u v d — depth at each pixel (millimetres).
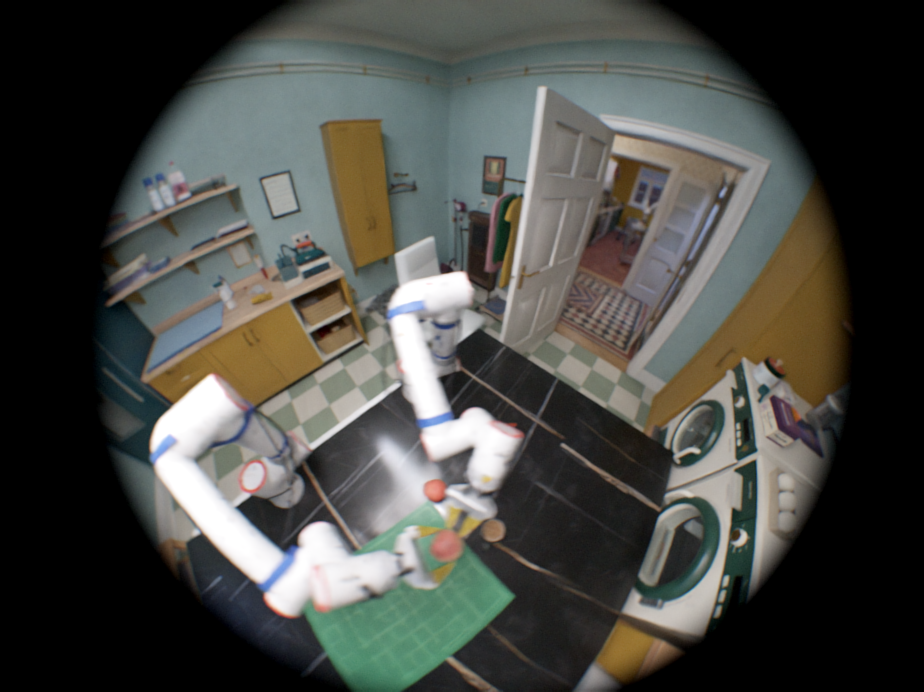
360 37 959
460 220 2583
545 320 2209
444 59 1497
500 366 1190
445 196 2644
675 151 1942
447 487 744
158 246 808
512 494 732
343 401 1763
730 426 658
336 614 381
